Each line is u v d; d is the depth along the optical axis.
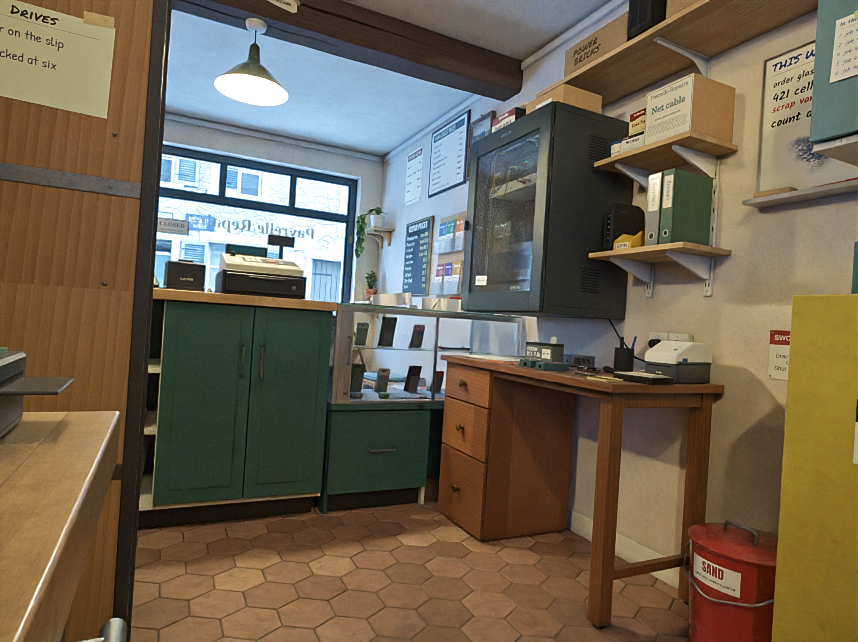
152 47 0.846
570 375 1.786
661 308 2.052
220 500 2.205
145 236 0.849
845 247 1.506
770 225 1.697
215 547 2.006
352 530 2.250
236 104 3.858
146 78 0.846
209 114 4.089
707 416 1.790
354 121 4.043
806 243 1.598
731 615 1.383
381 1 2.502
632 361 2.067
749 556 1.376
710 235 1.869
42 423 0.352
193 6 2.337
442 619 1.615
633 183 2.213
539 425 2.309
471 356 2.477
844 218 1.512
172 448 2.102
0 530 0.187
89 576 0.829
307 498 2.418
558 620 1.651
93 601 0.832
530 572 1.965
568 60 2.182
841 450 1.107
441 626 1.580
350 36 2.535
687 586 1.789
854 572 1.074
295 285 2.286
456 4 2.488
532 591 1.823
